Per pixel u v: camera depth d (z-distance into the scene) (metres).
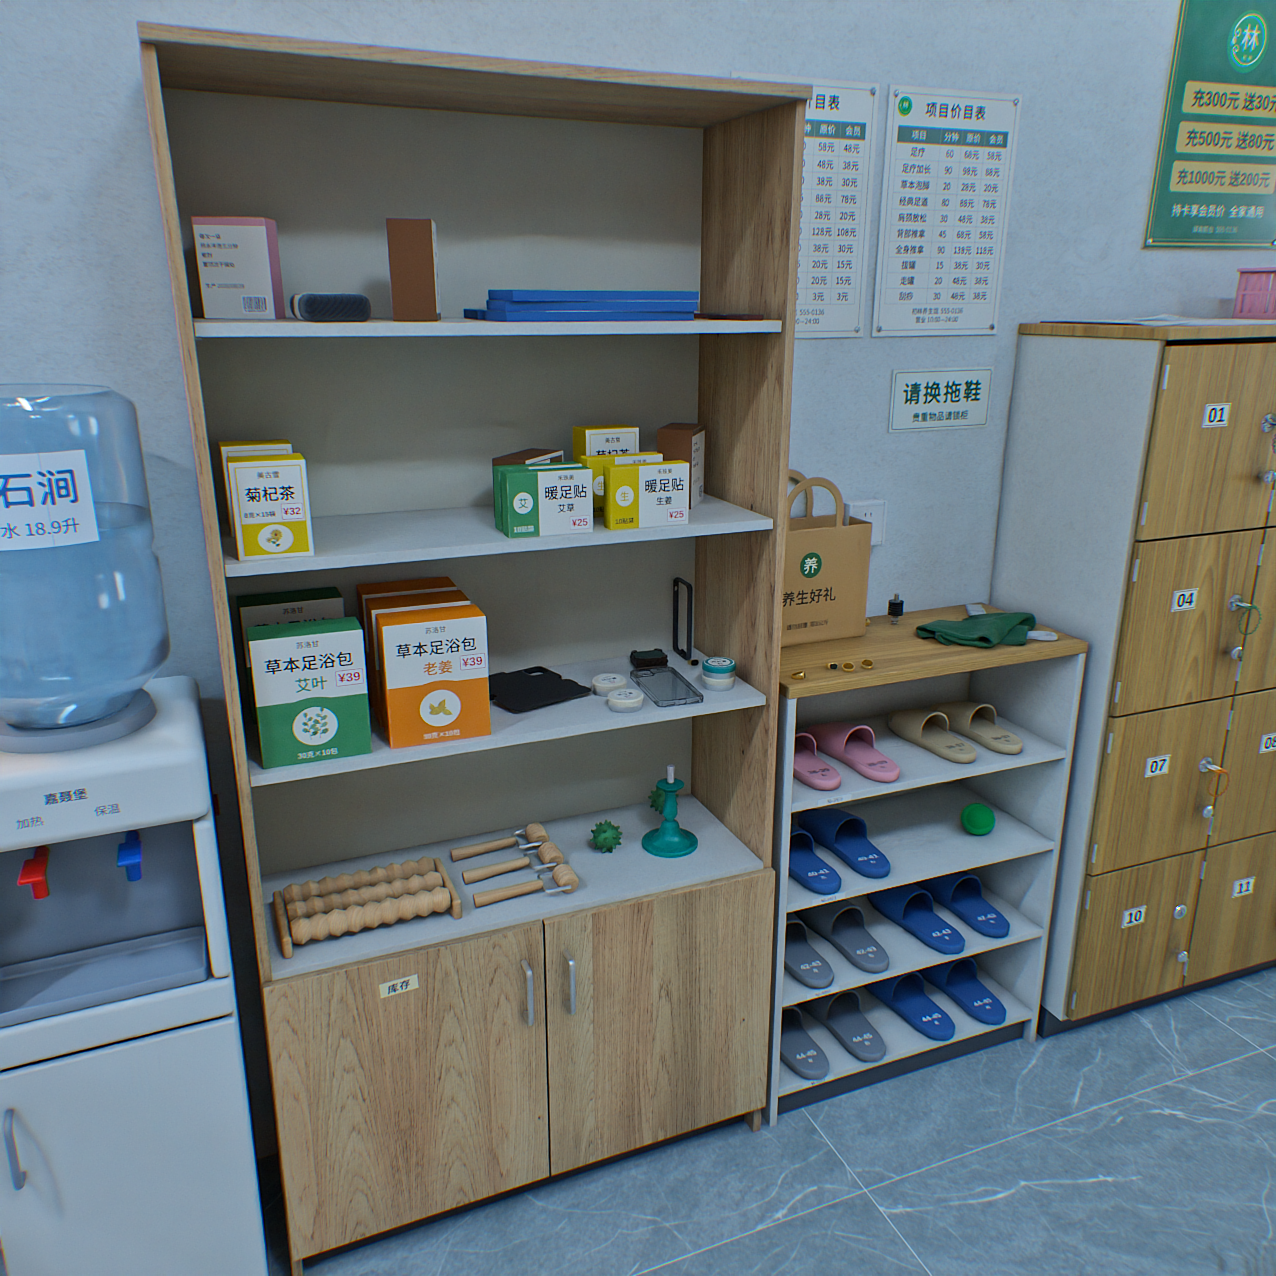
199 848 1.428
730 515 1.730
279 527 1.427
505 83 1.400
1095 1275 1.777
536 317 1.488
